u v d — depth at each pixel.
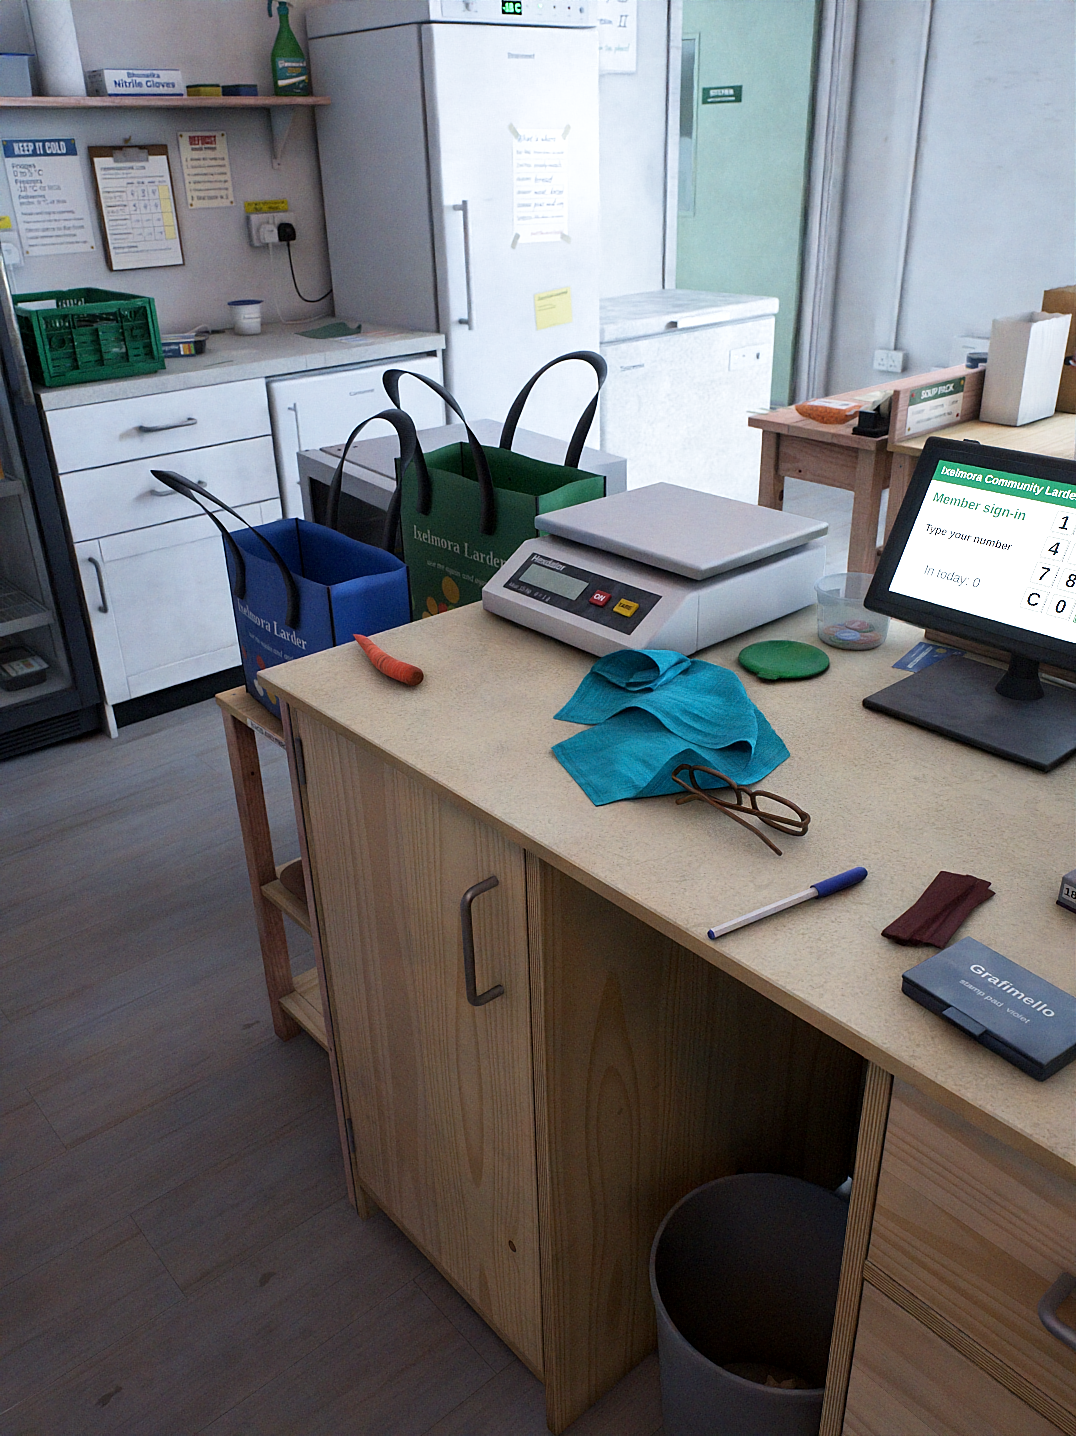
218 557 3.113
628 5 4.152
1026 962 0.824
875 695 1.194
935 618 1.136
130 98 3.015
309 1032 1.914
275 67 3.318
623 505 1.486
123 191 3.252
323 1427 1.415
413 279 3.399
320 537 1.669
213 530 3.073
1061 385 2.648
